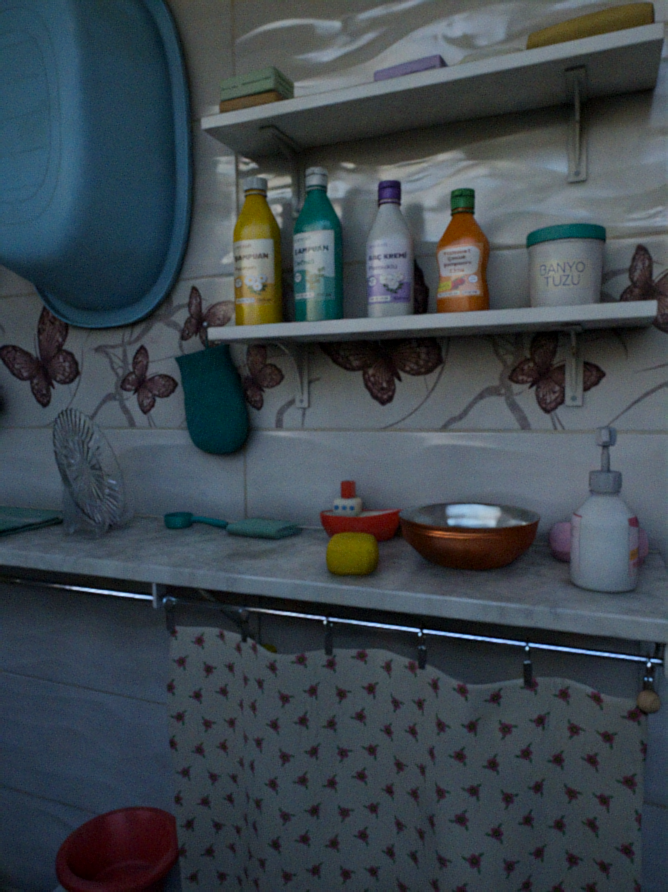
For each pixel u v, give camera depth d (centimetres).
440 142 90.7
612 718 64.3
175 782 86.1
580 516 69.7
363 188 95.5
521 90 80.2
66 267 99.2
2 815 136.6
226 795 86.4
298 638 105.9
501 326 79.6
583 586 69.4
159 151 103.0
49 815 131.3
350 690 77.0
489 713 68.5
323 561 83.0
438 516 90.6
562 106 84.4
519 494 90.6
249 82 90.9
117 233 99.5
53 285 105.3
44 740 130.0
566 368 86.4
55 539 98.3
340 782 78.4
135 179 99.6
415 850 74.4
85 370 118.2
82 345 118.0
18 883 136.5
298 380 100.6
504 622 65.9
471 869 68.8
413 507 88.7
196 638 85.5
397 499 97.5
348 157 96.0
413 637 98.3
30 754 131.9
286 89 92.3
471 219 82.3
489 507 89.8
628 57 72.6
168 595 84.4
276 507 105.5
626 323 78.2
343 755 78.2
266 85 89.8
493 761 68.8
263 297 94.0
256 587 76.8
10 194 97.0
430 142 91.2
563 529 81.0
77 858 105.1
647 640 61.0
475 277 81.8
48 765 130.2
